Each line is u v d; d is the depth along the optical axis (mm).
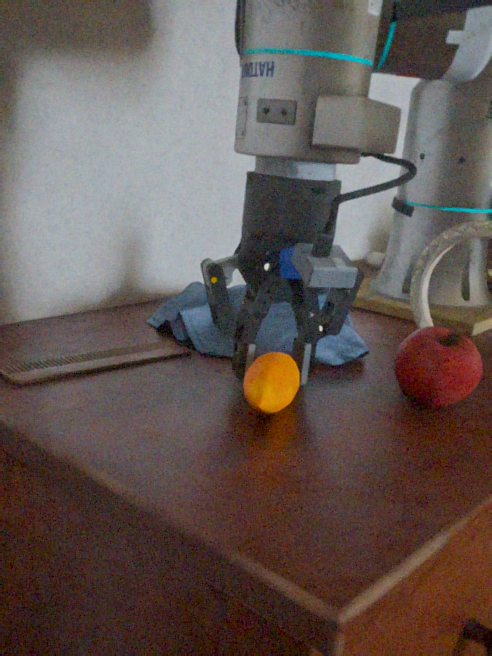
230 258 558
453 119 842
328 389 617
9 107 675
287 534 392
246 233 553
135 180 809
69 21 700
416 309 708
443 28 579
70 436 486
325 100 488
